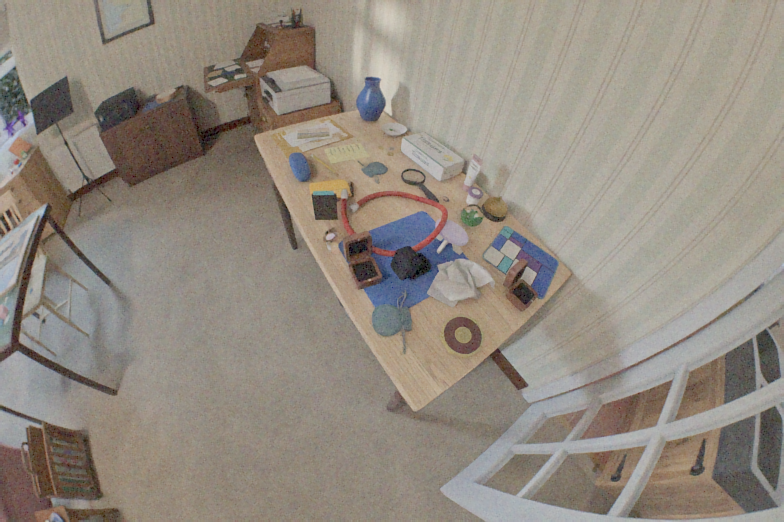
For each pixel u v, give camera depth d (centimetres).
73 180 135.7
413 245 71.5
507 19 56.5
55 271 105.7
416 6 78.0
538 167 72.1
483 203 87.0
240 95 220.3
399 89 108.5
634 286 57.6
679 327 46.1
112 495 46.1
